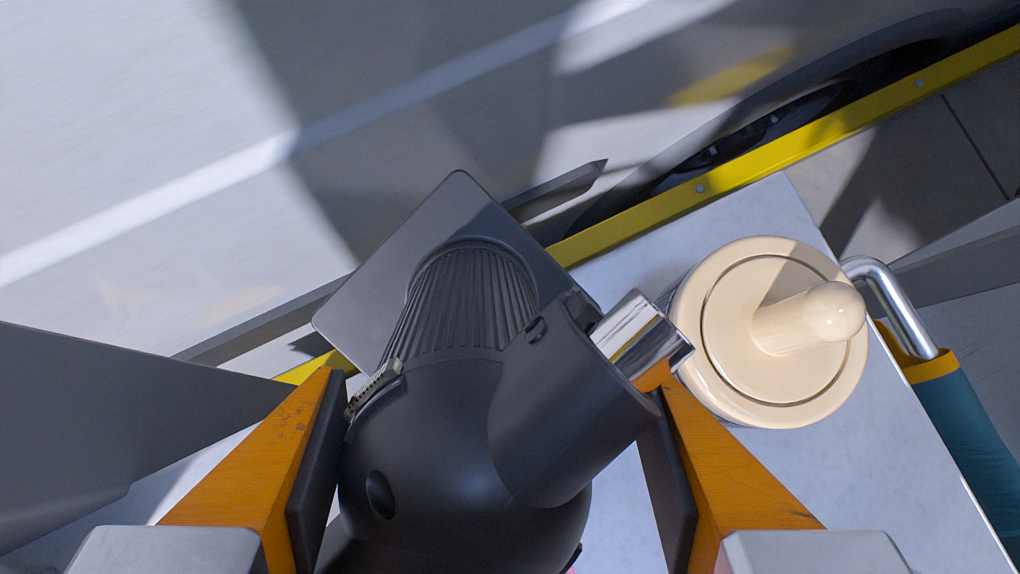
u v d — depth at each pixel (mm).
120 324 720
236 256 696
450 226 231
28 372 308
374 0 439
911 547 356
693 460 93
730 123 1086
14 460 271
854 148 1264
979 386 950
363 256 899
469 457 92
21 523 275
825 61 1046
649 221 1159
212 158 525
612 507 354
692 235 383
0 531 270
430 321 134
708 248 382
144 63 394
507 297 161
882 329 489
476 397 98
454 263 195
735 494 87
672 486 95
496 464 92
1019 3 1379
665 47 712
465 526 91
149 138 463
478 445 93
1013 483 407
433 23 495
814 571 72
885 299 437
